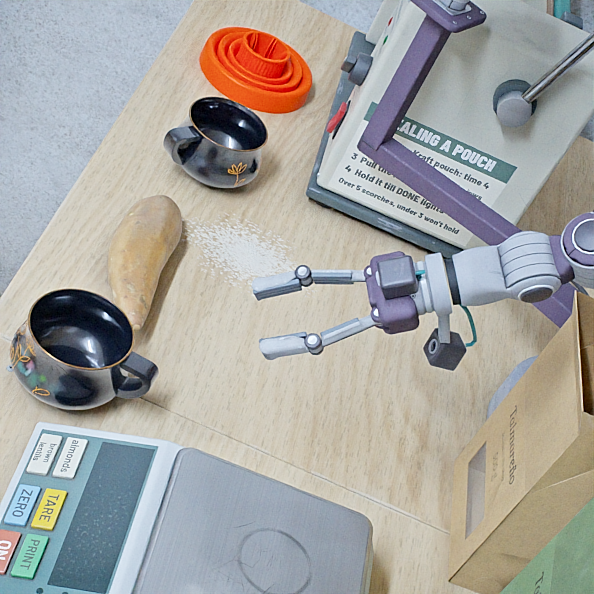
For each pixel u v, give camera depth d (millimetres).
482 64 1150
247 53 1393
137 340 1060
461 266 832
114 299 1055
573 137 1185
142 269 1061
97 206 1164
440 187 1158
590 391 1020
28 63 1813
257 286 870
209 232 1200
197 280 1145
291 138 1376
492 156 1215
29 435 943
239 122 1278
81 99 1834
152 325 1080
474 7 1087
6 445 928
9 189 1982
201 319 1110
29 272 1067
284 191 1299
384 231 1319
